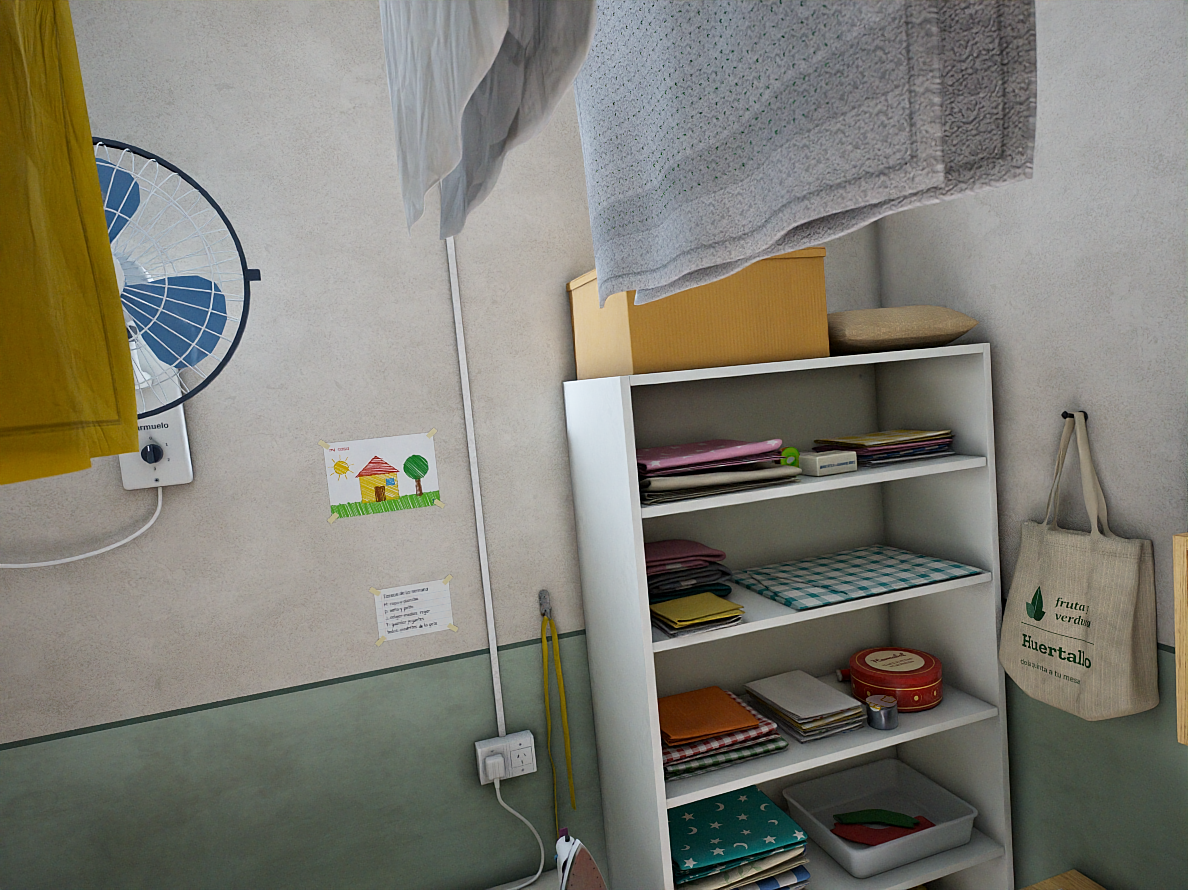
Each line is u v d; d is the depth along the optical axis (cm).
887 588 151.1
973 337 161.7
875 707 155.7
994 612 159.0
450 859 160.8
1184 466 124.3
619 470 135.1
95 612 137.6
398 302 151.1
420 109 53.6
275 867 149.8
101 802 139.6
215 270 140.6
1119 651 130.3
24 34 49.2
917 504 176.8
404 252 150.9
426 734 157.7
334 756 152.1
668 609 143.7
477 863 162.7
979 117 38.0
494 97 52.0
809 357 142.7
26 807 135.9
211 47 138.3
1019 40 35.7
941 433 161.2
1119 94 127.3
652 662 134.7
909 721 158.3
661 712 158.5
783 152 45.2
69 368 38.4
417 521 154.7
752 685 171.0
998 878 166.5
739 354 138.1
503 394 158.8
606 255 73.1
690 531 172.2
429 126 51.4
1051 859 158.2
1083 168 134.6
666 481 135.7
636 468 131.7
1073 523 144.5
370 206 148.5
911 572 158.4
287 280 144.5
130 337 123.9
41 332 36.6
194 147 138.4
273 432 145.2
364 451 150.6
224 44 139.0
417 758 157.4
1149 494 130.2
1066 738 151.4
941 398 166.1
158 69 135.9
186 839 144.4
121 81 134.2
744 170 50.6
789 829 153.0
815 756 147.8
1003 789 162.3
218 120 139.3
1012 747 164.5
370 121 147.6
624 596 140.3
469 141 61.1
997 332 155.8
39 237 37.8
